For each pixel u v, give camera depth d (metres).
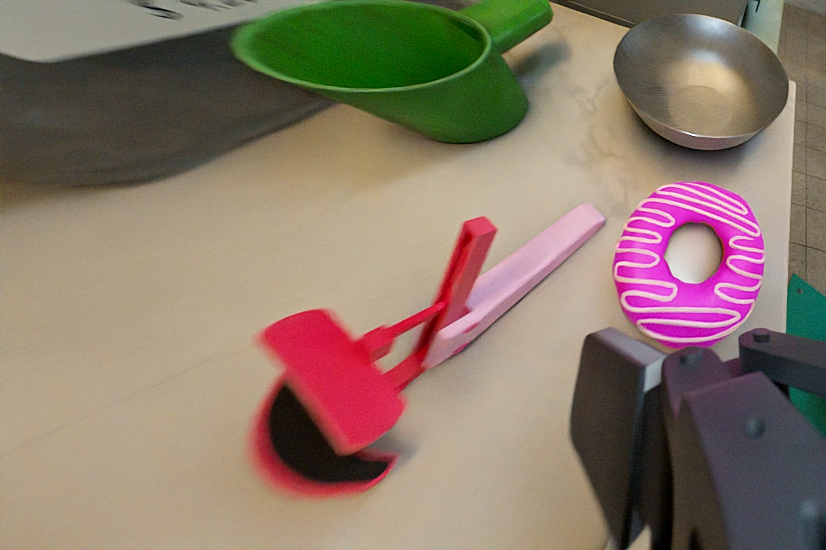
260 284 0.130
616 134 0.208
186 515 0.104
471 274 0.102
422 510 0.108
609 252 0.162
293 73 0.131
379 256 0.140
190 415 0.113
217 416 0.113
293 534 0.104
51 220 0.134
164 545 0.102
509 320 0.136
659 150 0.209
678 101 0.235
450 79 0.137
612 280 0.154
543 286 0.145
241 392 0.115
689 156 0.213
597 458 0.052
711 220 0.162
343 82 0.149
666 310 0.123
